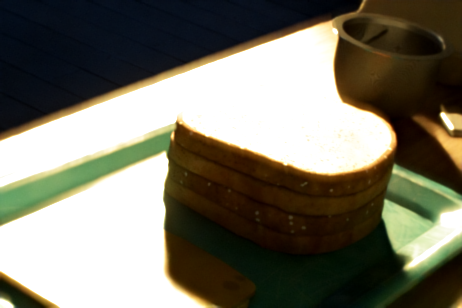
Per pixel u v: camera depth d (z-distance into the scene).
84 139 0.654
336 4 3.600
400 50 0.782
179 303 0.498
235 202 0.564
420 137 0.742
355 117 0.609
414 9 0.818
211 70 0.788
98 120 0.681
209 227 0.577
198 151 0.560
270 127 0.579
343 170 0.546
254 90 0.621
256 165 0.546
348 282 0.550
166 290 0.506
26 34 2.899
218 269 0.530
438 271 0.583
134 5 3.253
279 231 0.557
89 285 0.499
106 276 0.508
